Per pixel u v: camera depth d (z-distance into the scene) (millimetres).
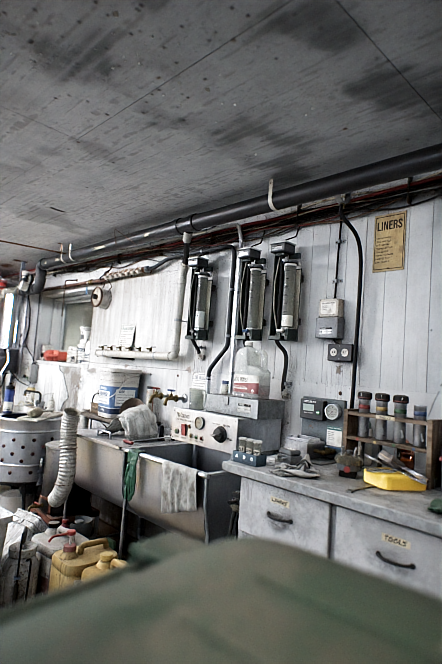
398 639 391
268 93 1547
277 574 491
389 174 1785
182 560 536
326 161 2000
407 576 1304
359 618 416
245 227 2771
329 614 425
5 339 4606
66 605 423
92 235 3478
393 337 2052
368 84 1465
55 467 3004
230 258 2856
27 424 3266
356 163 1999
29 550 2356
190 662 342
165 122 1780
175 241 3280
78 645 353
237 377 2385
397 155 1904
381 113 1616
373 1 1149
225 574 490
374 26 1227
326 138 1808
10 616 510
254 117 1697
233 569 503
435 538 1262
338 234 2315
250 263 2585
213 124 1767
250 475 1707
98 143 1996
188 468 2092
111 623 385
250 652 354
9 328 4618
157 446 2606
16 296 4658
